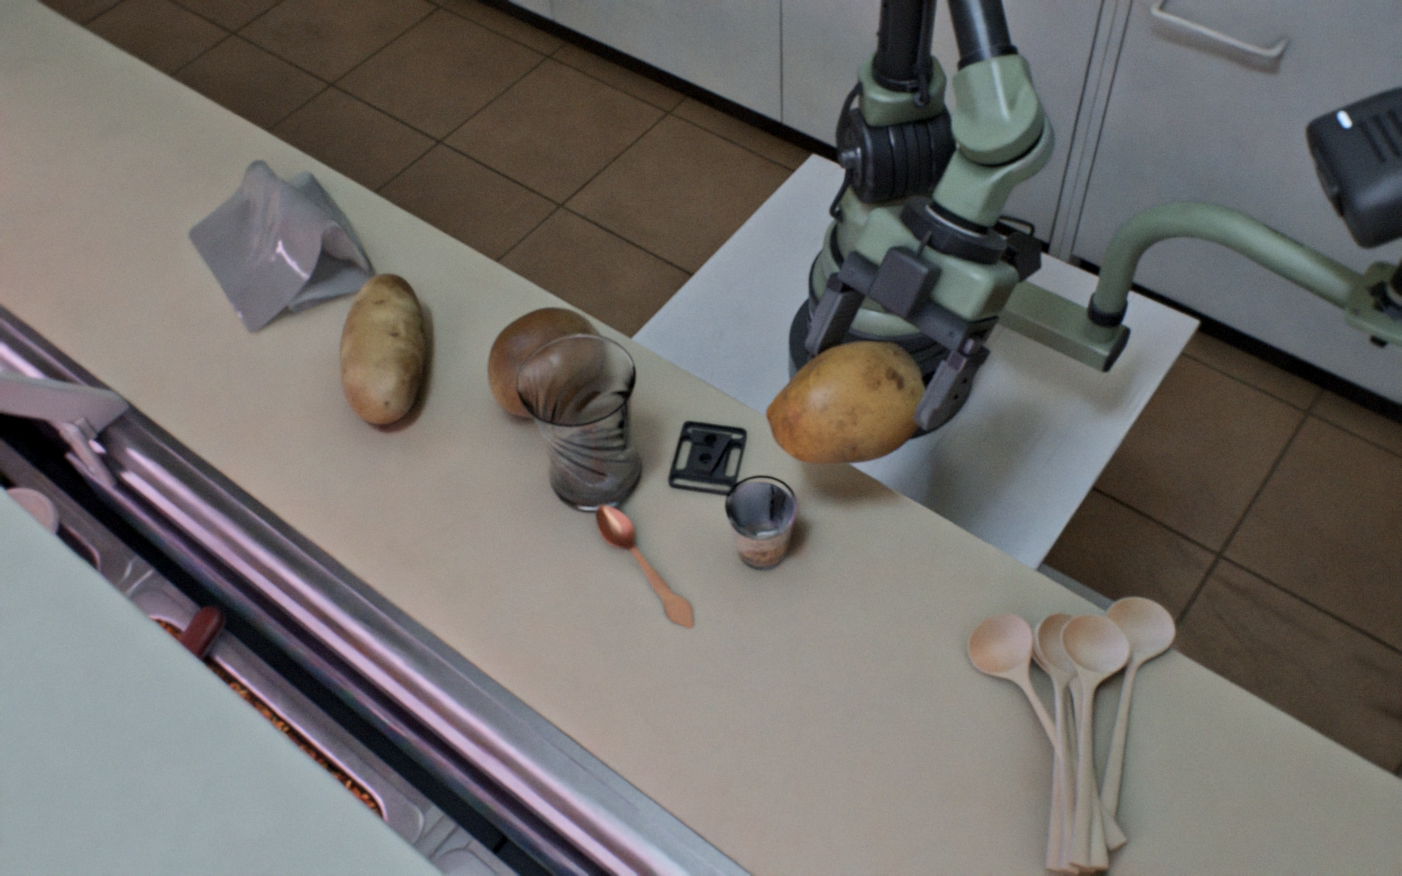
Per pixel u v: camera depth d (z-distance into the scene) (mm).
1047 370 1235
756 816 803
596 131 2466
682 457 973
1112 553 1837
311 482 981
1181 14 1649
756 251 1356
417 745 975
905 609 884
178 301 1108
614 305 2188
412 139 2487
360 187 1182
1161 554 1831
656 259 2248
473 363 1043
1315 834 774
